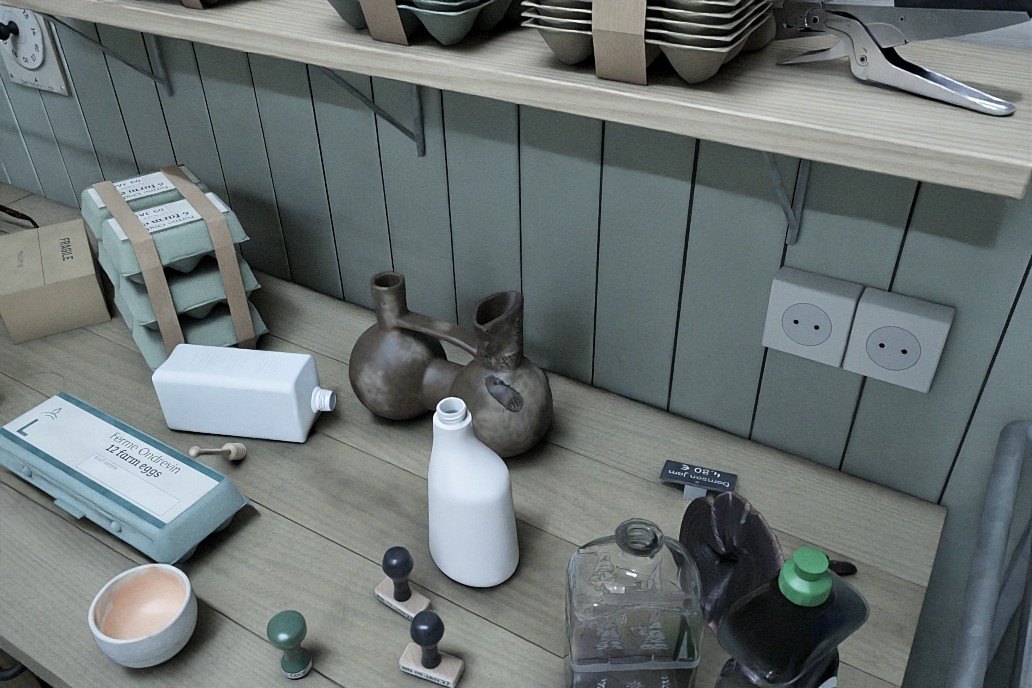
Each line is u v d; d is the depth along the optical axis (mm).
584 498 951
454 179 1072
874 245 831
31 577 875
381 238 1200
